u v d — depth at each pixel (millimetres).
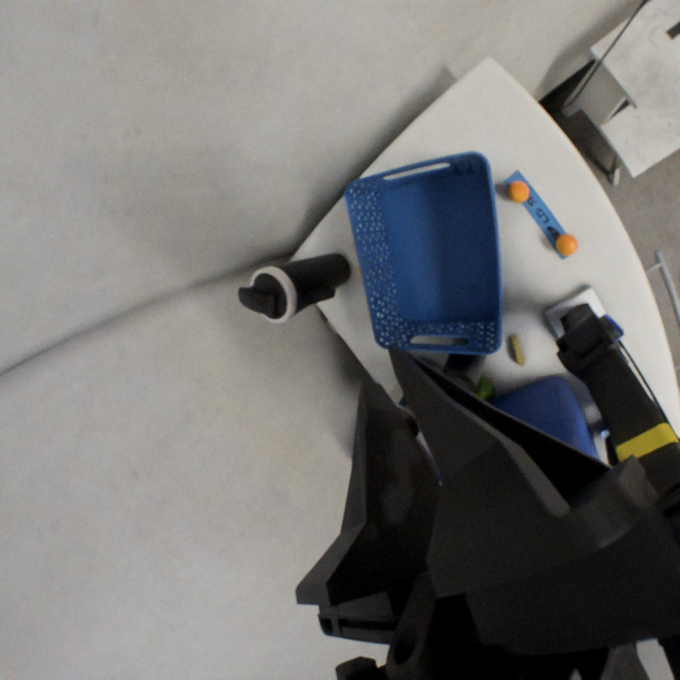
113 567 235
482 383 449
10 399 228
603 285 293
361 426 93
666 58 194
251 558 371
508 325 410
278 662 285
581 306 312
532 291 363
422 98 371
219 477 409
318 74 226
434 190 368
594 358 218
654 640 173
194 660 222
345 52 209
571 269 313
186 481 371
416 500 80
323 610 83
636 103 279
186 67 138
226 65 158
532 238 328
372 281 415
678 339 690
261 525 412
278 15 133
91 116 120
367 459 82
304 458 530
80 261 236
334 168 467
